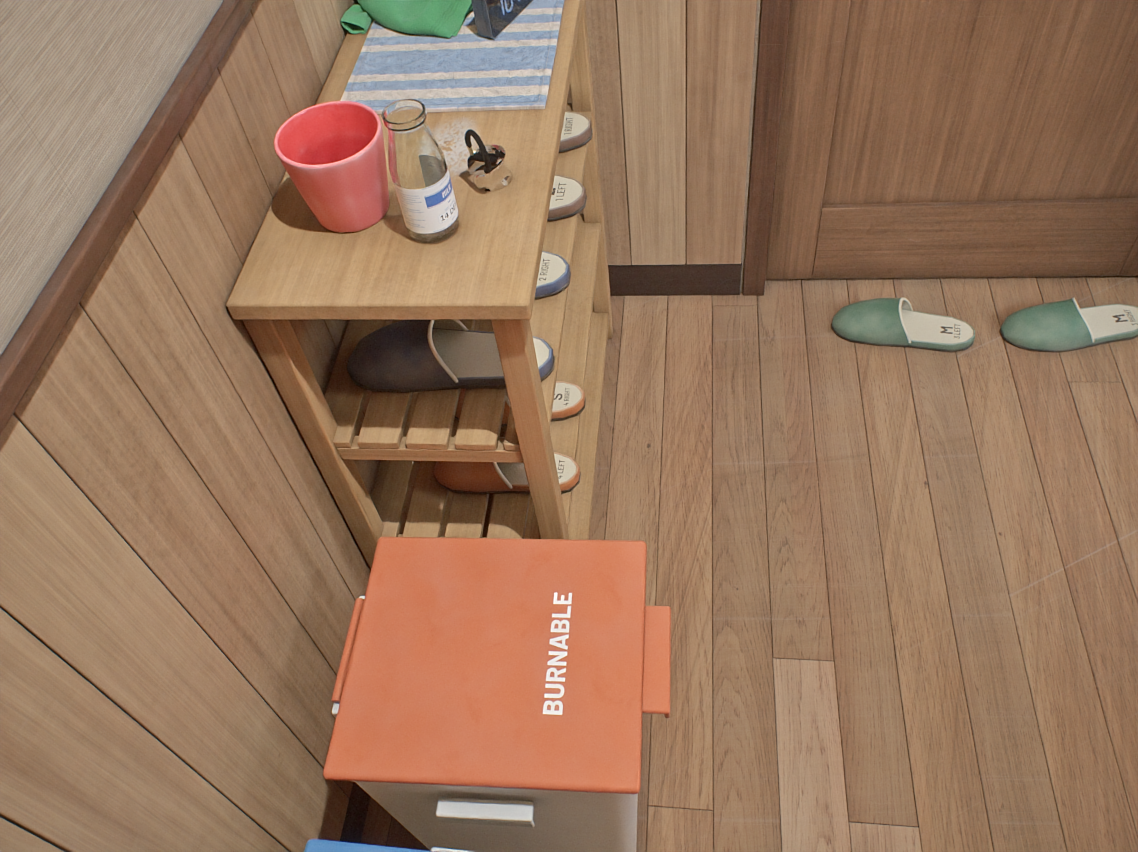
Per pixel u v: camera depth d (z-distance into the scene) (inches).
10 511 25.58
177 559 33.73
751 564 61.28
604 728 37.65
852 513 62.95
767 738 54.19
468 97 43.77
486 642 40.49
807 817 51.35
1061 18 58.93
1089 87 62.26
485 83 44.37
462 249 37.31
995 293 74.11
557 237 51.94
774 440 67.31
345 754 38.04
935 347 70.79
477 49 46.34
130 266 30.76
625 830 42.90
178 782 34.07
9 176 25.83
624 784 36.22
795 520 63.02
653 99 63.65
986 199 69.71
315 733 46.25
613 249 74.24
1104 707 53.52
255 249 38.57
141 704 31.71
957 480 63.75
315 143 38.60
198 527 35.11
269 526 40.92
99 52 29.60
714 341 73.86
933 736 53.40
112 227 29.23
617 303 77.57
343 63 47.05
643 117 64.79
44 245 27.19
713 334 74.34
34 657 26.59
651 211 70.98
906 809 51.16
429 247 37.59
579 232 65.57
